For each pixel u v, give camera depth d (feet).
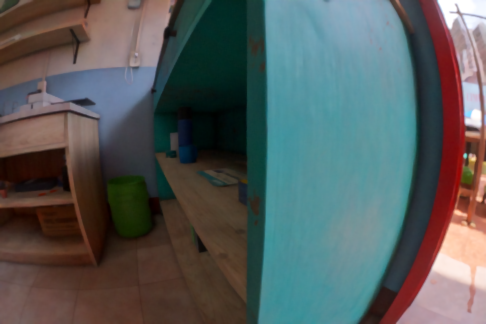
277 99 0.314
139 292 1.867
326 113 0.384
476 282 0.768
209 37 0.795
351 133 0.447
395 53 0.640
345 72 0.408
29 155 2.407
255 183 0.354
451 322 0.584
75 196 1.909
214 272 1.986
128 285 1.942
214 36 0.788
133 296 1.770
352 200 0.502
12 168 2.098
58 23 2.145
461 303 0.705
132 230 3.137
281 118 0.324
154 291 1.946
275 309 0.418
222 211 1.047
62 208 2.184
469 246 1.586
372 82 0.495
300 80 0.335
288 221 0.372
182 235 2.792
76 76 2.875
